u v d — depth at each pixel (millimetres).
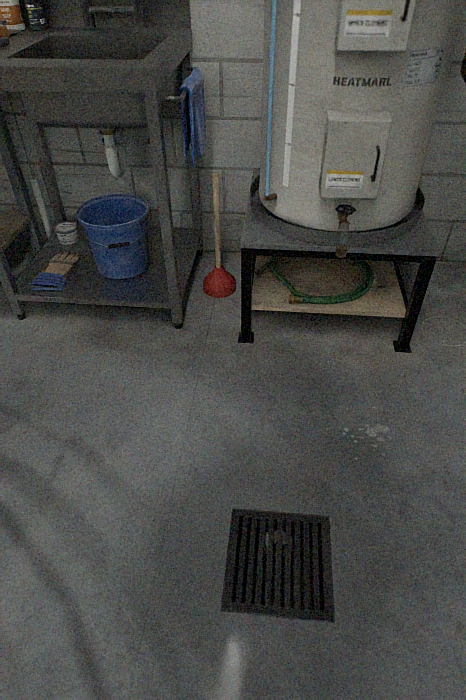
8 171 2051
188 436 1481
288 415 1539
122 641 1066
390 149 1339
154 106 1317
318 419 1525
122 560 1200
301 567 1330
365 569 1177
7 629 1087
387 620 1092
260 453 1432
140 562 1195
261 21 1652
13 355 1762
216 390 1622
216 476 1375
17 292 1842
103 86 1285
